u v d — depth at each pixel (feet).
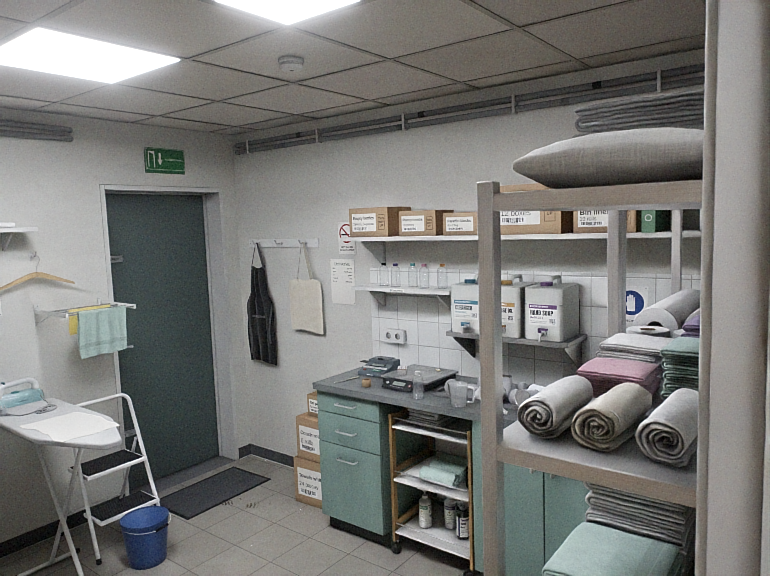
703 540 1.834
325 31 7.149
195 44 7.494
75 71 8.522
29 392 10.827
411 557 10.502
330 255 13.121
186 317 14.602
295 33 7.208
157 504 11.676
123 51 7.657
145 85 9.506
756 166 1.635
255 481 13.827
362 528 11.192
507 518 9.034
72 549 9.559
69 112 11.404
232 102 10.989
